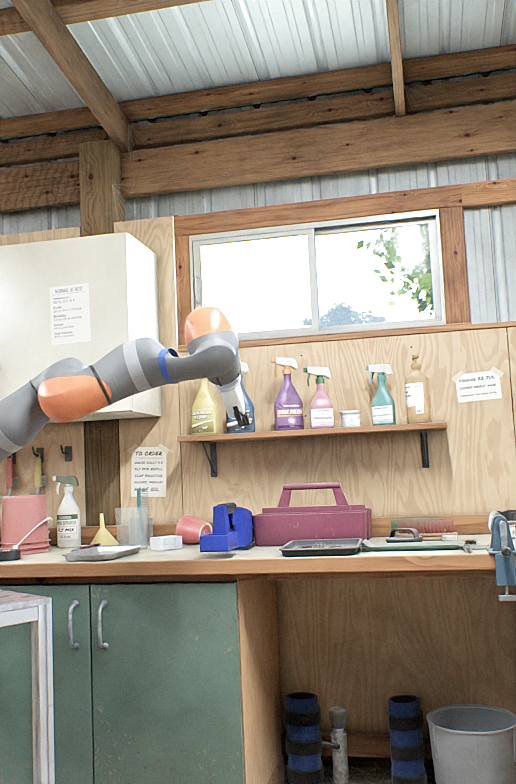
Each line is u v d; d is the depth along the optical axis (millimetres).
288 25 2807
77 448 3084
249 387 2962
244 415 2172
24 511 2741
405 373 2847
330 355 2909
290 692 2830
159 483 3001
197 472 2975
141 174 3242
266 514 2745
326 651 2817
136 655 2341
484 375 2788
